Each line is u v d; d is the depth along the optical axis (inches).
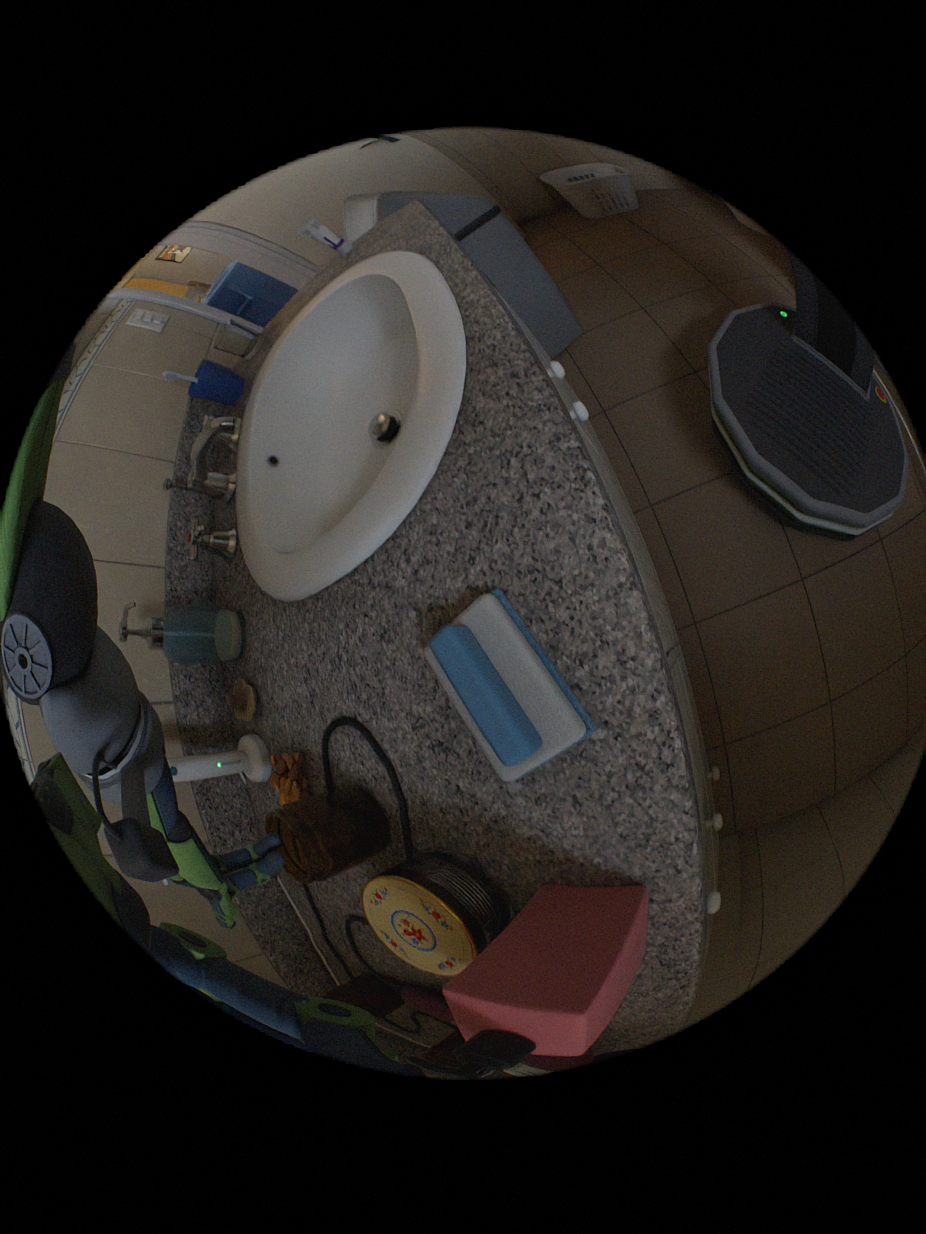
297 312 19.56
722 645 33.94
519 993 4.38
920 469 14.52
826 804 23.24
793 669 29.35
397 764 11.91
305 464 21.64
